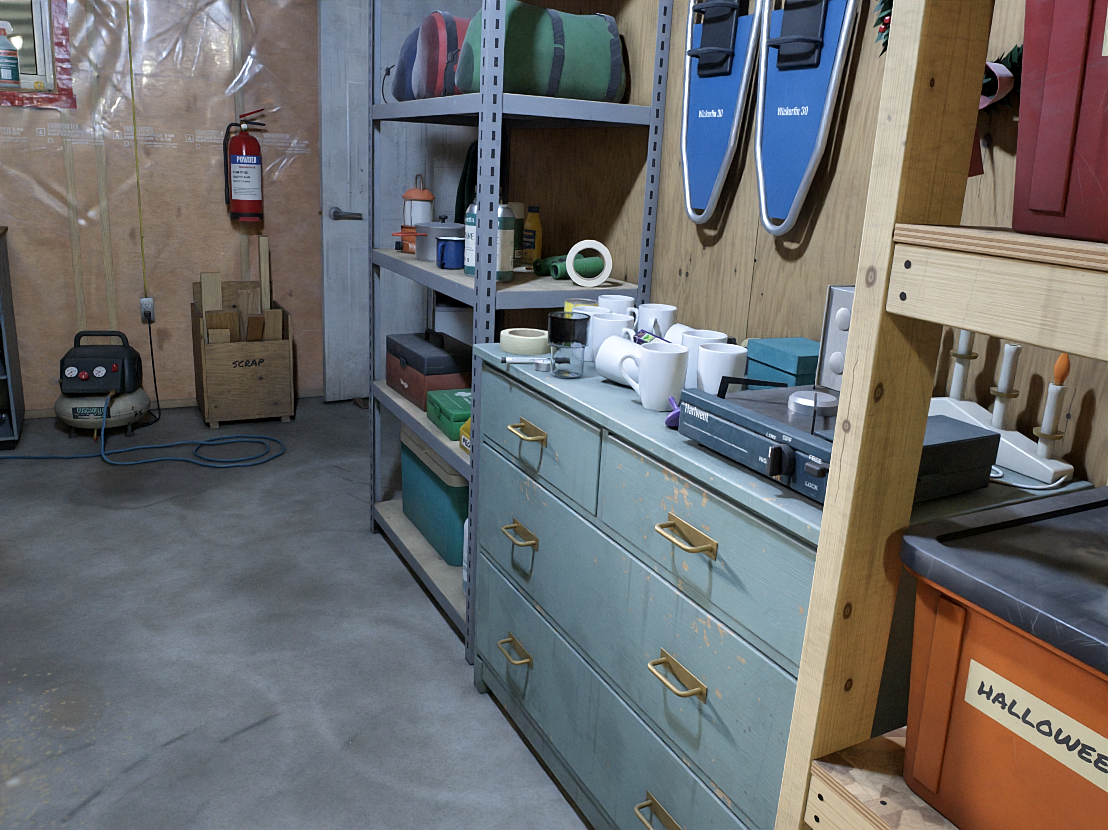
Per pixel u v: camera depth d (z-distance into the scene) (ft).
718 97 6.005
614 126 7.426
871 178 2.579
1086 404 4.024
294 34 13.362
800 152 5.337
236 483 11.010
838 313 2.816
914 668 2.797
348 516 10.209
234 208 13.216
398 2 13.589
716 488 3.894
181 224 13.369
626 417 4.671
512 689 6.311
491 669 6.674
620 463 4.708
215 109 13.167
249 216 13.244
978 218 4.449
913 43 2.403
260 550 9.218
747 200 6.027
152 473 11.178
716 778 4.150
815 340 5.562
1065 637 2.221
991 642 2.500
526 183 9.047
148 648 7.299
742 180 6.055
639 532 4.593
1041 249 2.125
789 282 5.728
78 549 8.985
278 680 6.974
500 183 9.509
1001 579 2.453
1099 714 2.219
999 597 2.391
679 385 4.777
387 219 14.408
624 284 7.299
